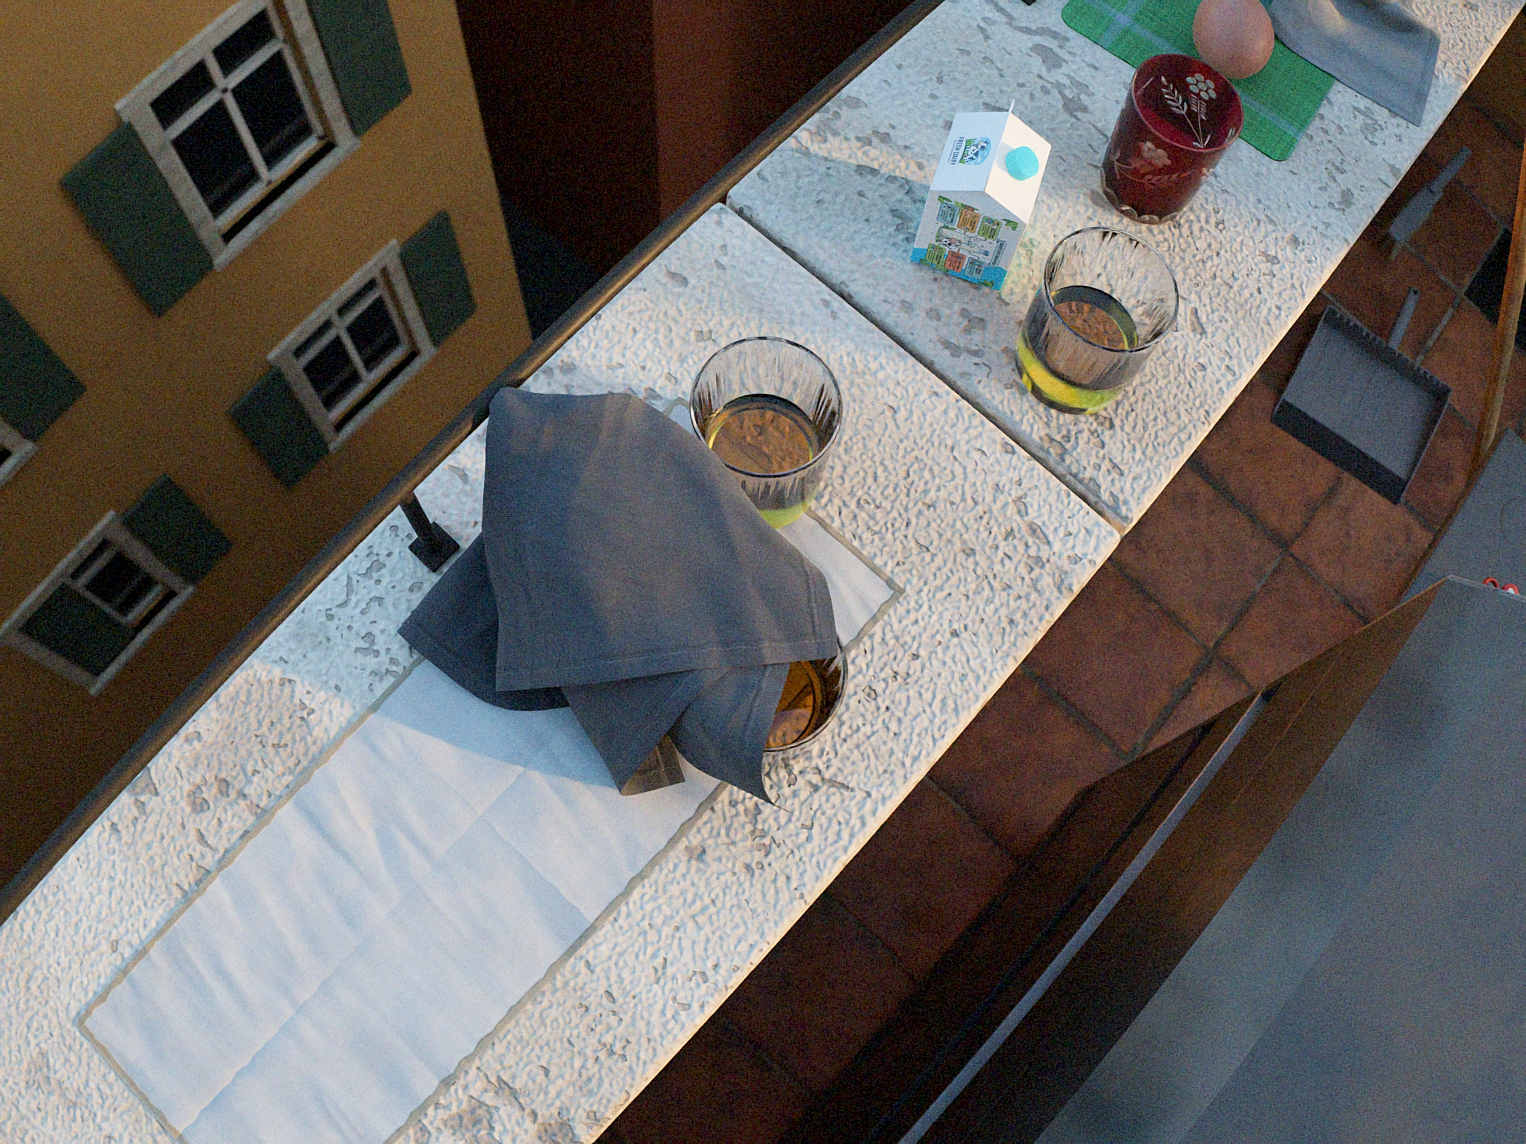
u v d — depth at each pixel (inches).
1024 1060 35.02
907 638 30.66
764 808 29.52
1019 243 30.92
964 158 30.15
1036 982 41.65
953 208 30.57
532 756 29.67
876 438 31.99
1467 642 30.59
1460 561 39.46
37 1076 27.24
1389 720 30.54
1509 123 85.46
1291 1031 27.03
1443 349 79.69
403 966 28.31
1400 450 77.35
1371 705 31.15
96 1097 27.20
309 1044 27.75
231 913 28.48
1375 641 34.77
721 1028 67.50
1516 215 46.34
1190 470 76.66
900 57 35.16
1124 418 32.33
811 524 31.32
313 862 28.87
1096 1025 31.56
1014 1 35.89
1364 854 28.53
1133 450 32.10
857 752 29.91
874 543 31.26
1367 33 36.22
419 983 28.22
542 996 28.26
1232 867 31.57
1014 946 49.94
